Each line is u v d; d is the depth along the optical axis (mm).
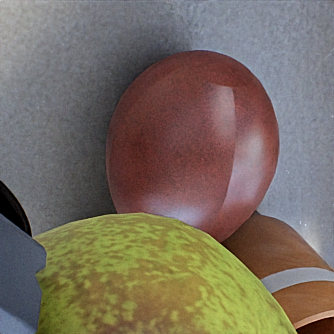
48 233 130
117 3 294
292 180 380
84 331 109
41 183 318
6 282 103
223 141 276
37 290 108
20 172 311
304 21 336
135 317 110
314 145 375
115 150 288
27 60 289
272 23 329
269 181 299
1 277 103
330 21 342
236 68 286
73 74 300
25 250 110
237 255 326
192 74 278
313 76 353
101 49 300
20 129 302
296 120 362
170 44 313
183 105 274
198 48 319
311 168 381
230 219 294
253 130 282
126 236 124
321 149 378
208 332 112
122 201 294
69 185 324
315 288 312
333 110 369
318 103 363
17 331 103
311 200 392
